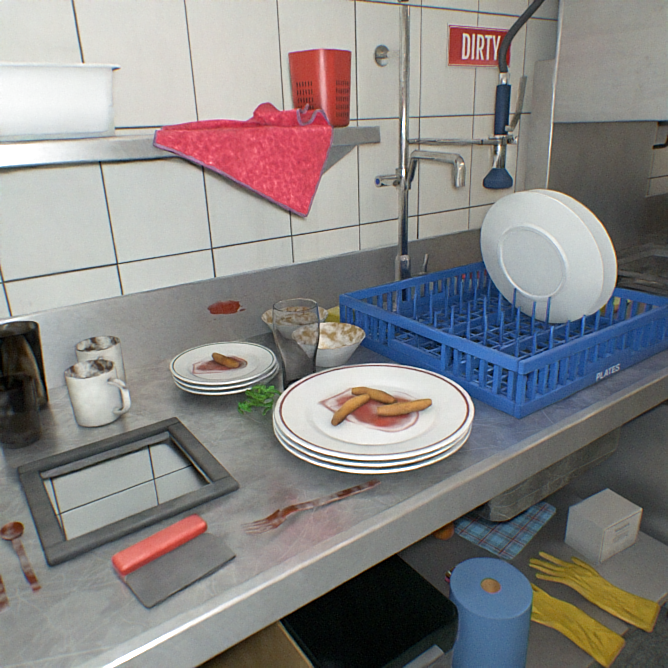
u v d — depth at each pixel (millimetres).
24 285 1041
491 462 792
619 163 1877
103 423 949
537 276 1241
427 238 1569
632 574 1487
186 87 1112
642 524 1652
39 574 638
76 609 590
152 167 1116
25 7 933
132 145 830
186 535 672
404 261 1426
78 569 643
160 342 1200
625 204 1964
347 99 1059
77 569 643
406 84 1294
